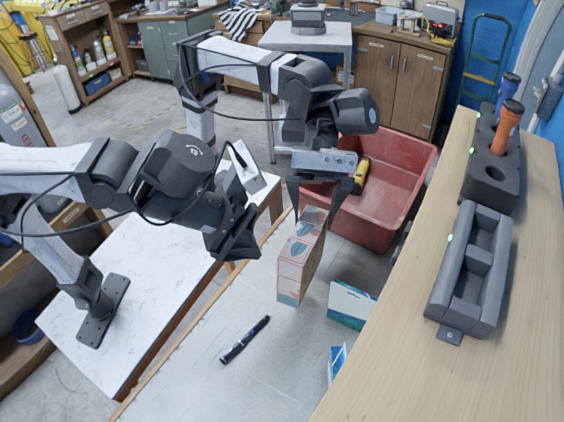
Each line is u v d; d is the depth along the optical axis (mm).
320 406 314
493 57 2159
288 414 514
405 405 306
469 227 422
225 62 535
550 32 1251
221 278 1790
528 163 587
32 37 4665
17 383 1288
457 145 630
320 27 1835
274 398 537
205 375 569
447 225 483
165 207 388
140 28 3207
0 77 1026
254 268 742
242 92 3271
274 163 2461
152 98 3432
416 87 2196
